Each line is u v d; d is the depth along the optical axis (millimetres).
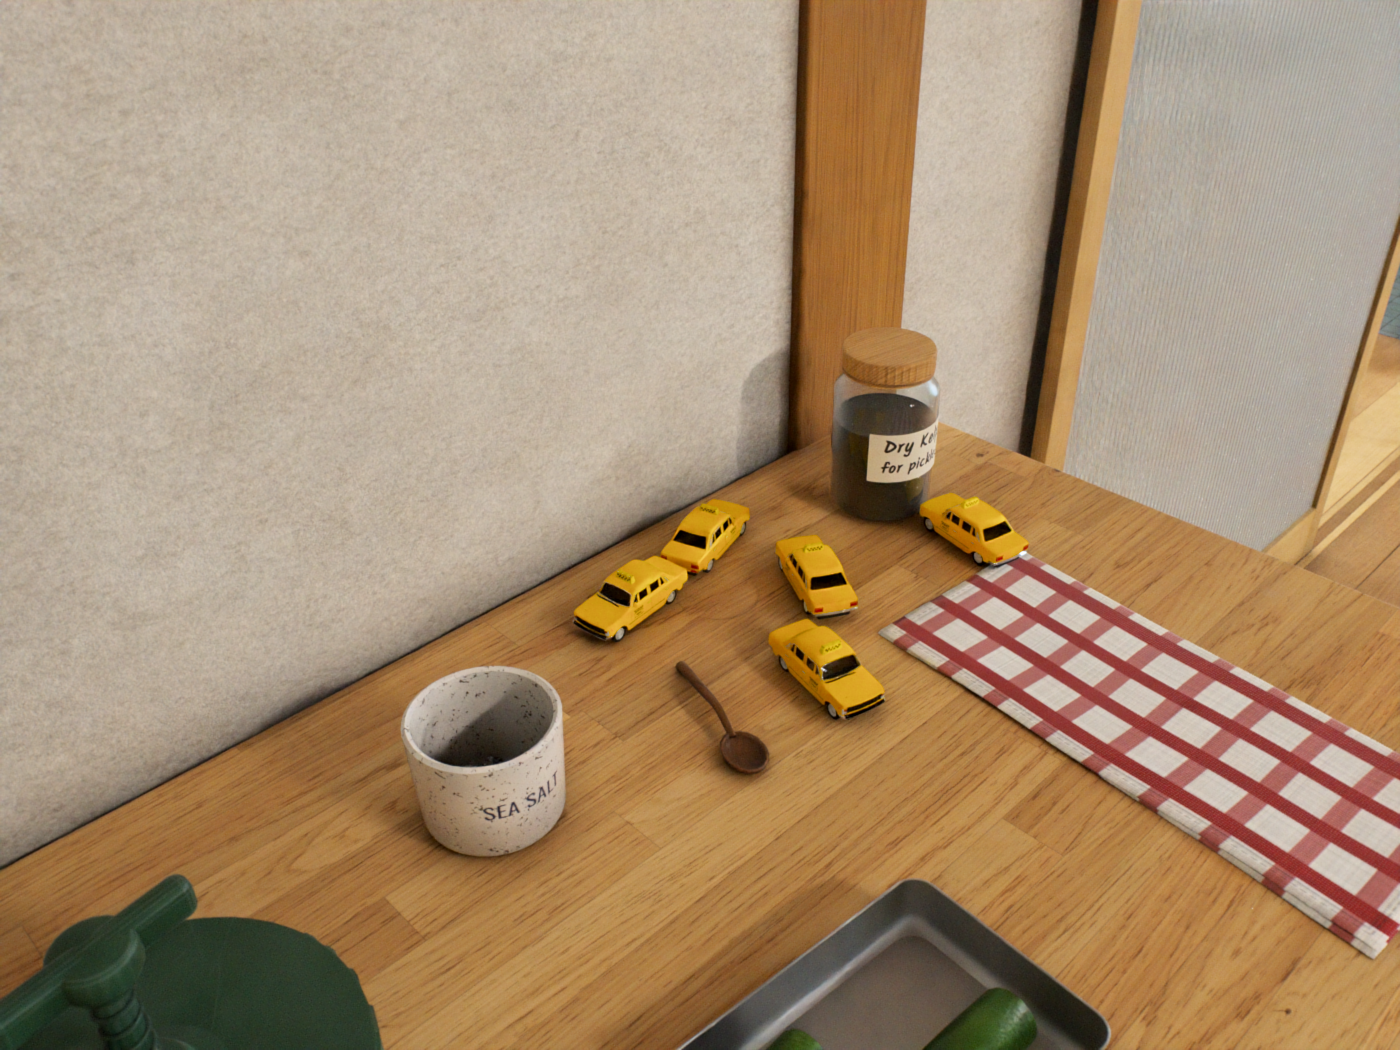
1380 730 831
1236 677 876
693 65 903
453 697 781
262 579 816
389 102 746
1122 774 797
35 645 724
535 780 729
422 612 926
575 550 1017
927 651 905
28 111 613
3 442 667
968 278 1272
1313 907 707
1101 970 679
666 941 701
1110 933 699
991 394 1400
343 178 745
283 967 557
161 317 700
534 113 822
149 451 726
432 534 903
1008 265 1317
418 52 747
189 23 650
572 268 897
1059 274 1359
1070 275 1349
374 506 857
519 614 959
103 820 788
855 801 788
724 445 1100
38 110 616
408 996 674
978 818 773
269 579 820
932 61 1094
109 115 640
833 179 1043
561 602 971
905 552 1018
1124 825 766
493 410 898
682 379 1027
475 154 803
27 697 733
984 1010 619
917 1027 650
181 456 742
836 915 714
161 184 672
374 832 774
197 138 676
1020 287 1352
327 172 736
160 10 637
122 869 754
